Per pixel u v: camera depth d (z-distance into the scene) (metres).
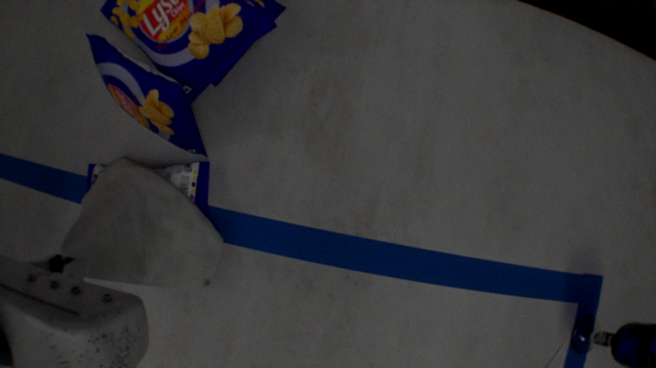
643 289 0.418
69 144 0.459
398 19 0.479
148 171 0.392
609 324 0.412
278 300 0.427
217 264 0.413
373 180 0.446
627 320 0.412
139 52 0.477
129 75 0.350
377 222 0.439
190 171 0.418
